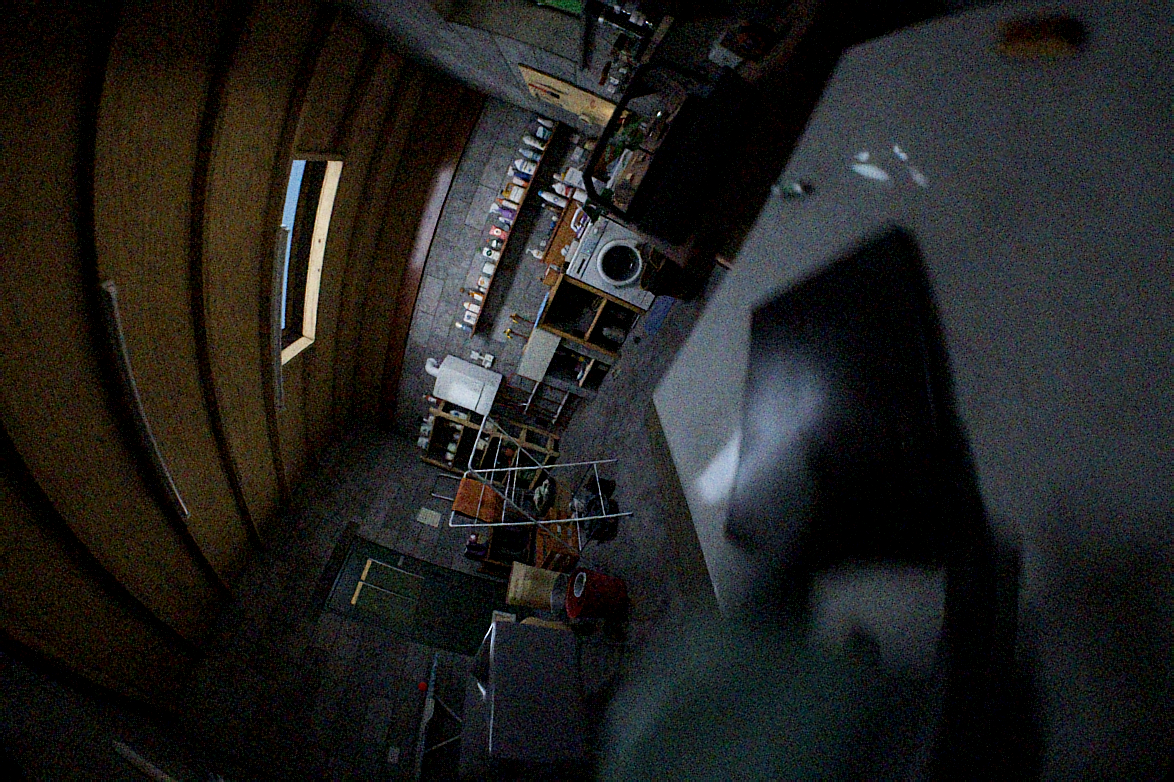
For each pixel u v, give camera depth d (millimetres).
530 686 1131
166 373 1051
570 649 1397
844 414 195
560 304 3808
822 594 162
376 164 2459
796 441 227
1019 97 83
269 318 1842
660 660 54
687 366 446
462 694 2233
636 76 479
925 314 161
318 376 3049
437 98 2663
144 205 640
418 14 1049
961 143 137
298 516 2805
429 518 3731
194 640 1082
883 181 212
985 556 53
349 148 1914
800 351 254
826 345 229
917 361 153
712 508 297
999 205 112
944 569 103
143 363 871
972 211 132
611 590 1730
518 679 1144
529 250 3421
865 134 237
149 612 777
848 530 88
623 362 3391
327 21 1025
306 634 1948
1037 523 67
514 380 4233
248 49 741
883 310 186
